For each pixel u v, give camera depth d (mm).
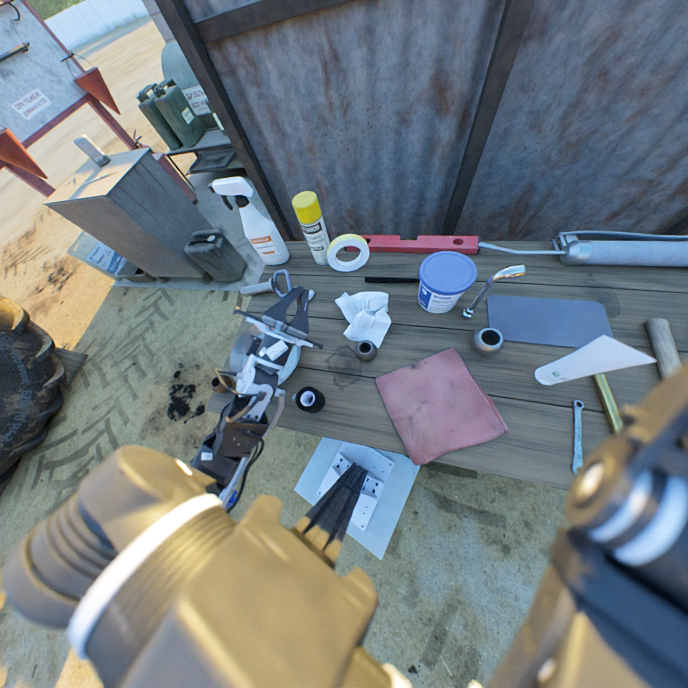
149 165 1402
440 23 507
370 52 578
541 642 103
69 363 1823
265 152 882
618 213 824
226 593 124
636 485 95
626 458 102
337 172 906
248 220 570
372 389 501
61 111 1753
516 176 788
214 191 510
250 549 162
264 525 194
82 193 1285
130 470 172
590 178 741
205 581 124
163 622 106
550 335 473
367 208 1025
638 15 442
